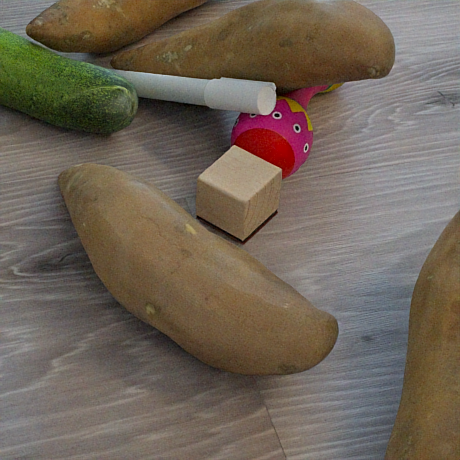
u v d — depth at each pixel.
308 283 0.501
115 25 0.602
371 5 0.701
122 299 0.453
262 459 0.424
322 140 0.587
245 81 0.538
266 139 0.525
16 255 0.505
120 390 0.447
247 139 0.529
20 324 0.472
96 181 0.483
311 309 0.422
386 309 0.491
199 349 0.430
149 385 0.450
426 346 0.416
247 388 0.451
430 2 0.708
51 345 0.464
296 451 0.428
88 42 0.591
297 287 0.499
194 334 0.426
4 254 0.505
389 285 0.503
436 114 0.611
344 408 0.446
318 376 0.458
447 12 0.700
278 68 0.526
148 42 0.653
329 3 0.513
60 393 0.444
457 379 0.398
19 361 0.456
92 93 0.547
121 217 0.455
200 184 0.510
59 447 0.424
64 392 0.445
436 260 0.445
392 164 0.574
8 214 0.527
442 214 0.544
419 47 0.665
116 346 0.465
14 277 0.494
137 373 0.454
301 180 0.559
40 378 0.450
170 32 0.663
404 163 0.575
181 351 0.465
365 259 0.516
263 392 0.450
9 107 0.584
